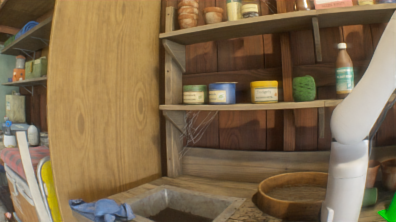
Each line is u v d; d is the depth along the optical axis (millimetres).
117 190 895
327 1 767
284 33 955
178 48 1120
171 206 839
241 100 1115
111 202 587
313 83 759
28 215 826
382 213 431
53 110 694
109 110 925
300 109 979
